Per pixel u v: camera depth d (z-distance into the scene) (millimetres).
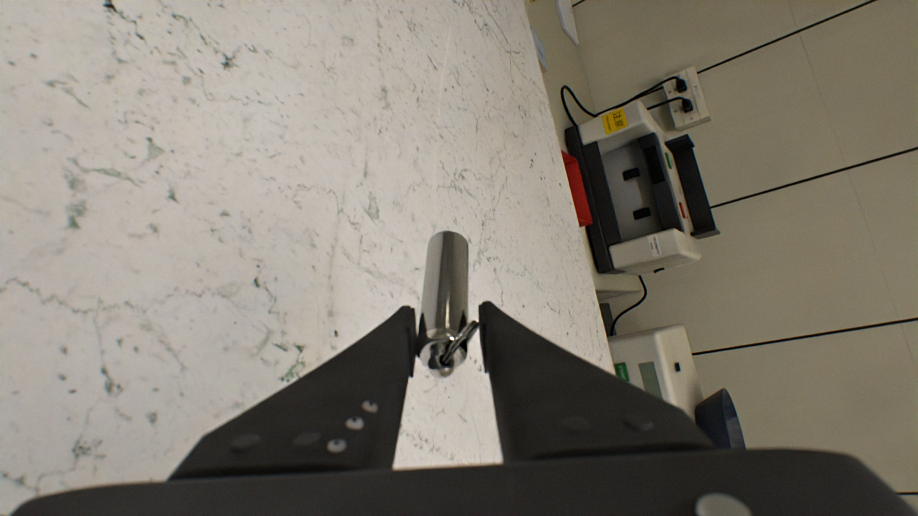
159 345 183
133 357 175
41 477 146
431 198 362
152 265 188
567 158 877
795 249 1024
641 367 814
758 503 61
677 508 61
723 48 1116
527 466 70
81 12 190
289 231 247
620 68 1238
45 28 178
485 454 335
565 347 493
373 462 86
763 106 1068
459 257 182
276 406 99
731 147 1098
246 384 207
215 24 241
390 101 350
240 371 206
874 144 964
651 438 82
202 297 201
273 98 260
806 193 1019
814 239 1008
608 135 917
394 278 304
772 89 1061
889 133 952
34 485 144
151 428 173
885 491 63
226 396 199
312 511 64
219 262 211
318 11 310
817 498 61
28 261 157
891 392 930
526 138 554
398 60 373
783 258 1035
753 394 1050
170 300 190
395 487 67
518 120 548
